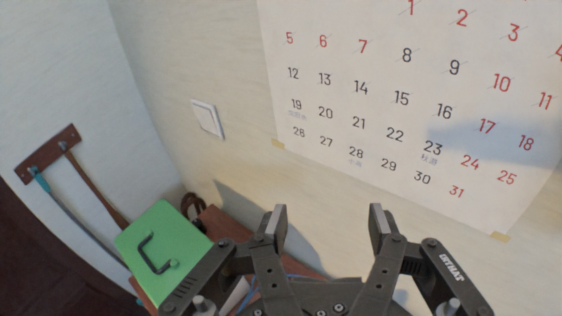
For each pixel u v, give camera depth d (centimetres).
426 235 30.8
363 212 37.0
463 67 16.4
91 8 48.8
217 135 51.7
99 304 95.3
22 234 57.3
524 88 13.3
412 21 17.1
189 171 85.7
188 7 33.3
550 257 17.2
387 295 7.7
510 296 24.5
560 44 9.1
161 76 54.7
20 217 46.6
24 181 46.5
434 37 16.7
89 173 67.7
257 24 27.9
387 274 8.7
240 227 74.0
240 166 54.8
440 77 18.4
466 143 20.1
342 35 22.2
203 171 74.5
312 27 23.7
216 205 88.7
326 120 30.7
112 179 76.1
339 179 36.1
